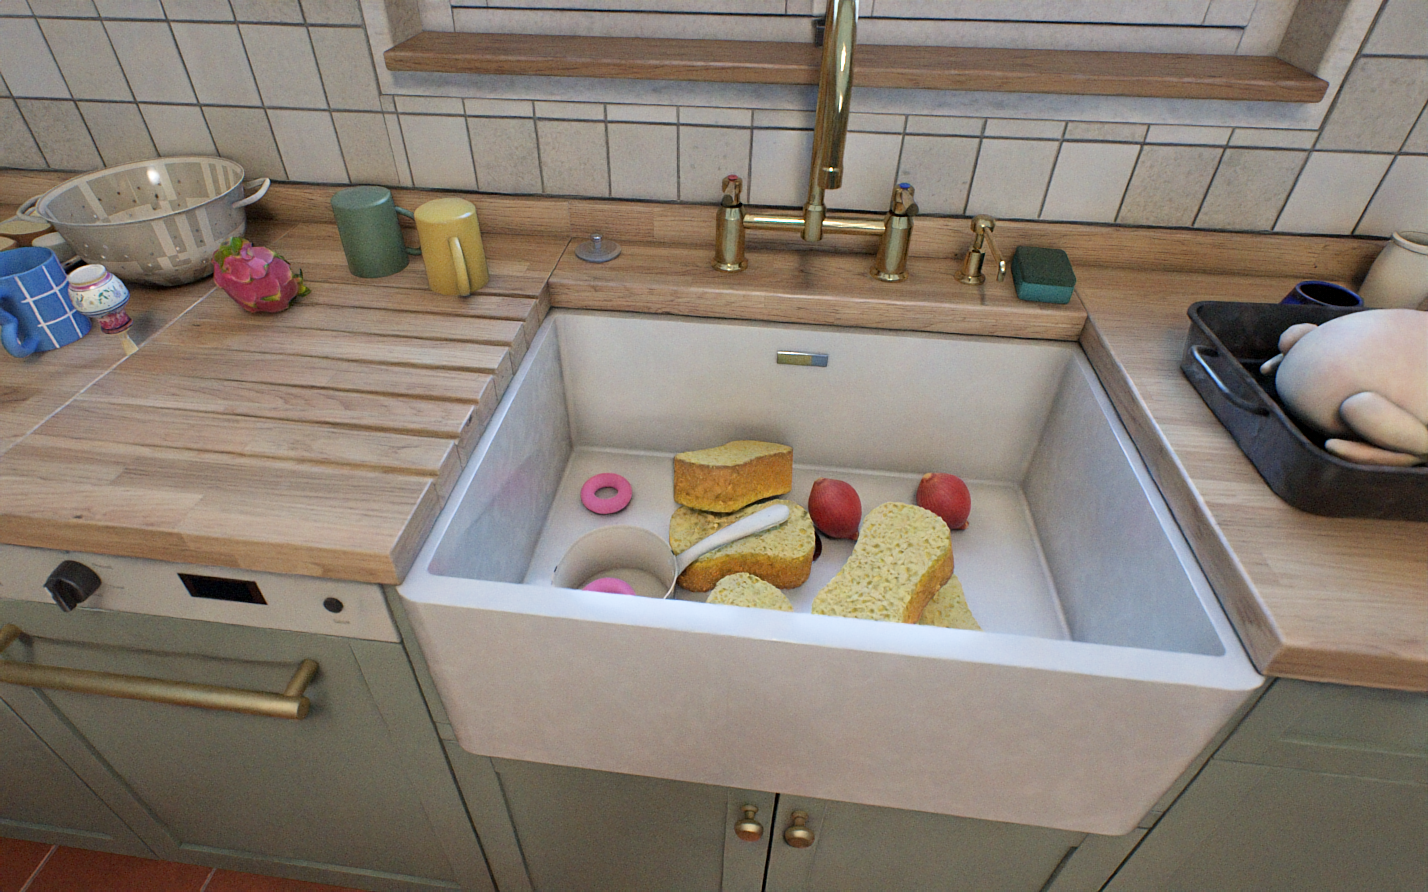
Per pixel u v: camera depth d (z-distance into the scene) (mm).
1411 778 666
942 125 958
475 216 935
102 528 645
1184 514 688
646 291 984
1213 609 626
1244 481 686
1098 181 976
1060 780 677
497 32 1061
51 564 730
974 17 971
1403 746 652
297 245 1074
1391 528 640
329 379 811
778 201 1047
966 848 862
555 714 718
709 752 726
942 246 1033
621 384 1065
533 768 861
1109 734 624
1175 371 826
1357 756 657
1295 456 640
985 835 838
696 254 1053
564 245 1075
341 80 1021
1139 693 585
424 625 654
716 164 1025
